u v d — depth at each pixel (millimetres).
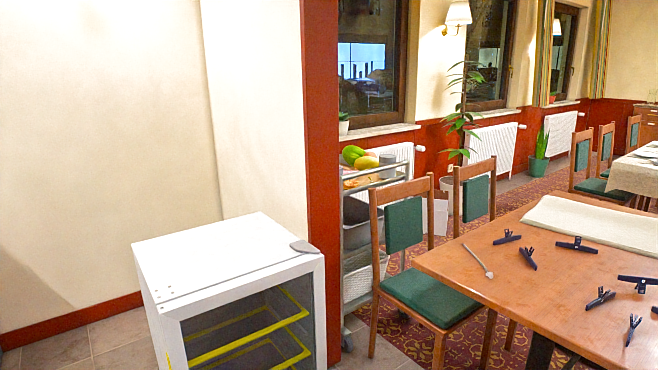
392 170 1874
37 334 1919
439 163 3758
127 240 2114
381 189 1594
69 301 1994
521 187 4309
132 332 2013
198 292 935
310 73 1310
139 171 2066
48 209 1836
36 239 1832
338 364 1787
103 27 1794
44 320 1936
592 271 1175
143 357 1833
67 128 1806
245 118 1832
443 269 1218
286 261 1083
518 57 4301
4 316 1814
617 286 1088
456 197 1910
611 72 5604
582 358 1739
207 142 2266
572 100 5555
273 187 1726
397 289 1583
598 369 1687
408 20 3206
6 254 1764
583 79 5548
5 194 1708
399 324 2061
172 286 962
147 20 1906
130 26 1865
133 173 2049
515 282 1132
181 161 2197
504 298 1056
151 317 1105
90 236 1988
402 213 1685
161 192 2169
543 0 3969
